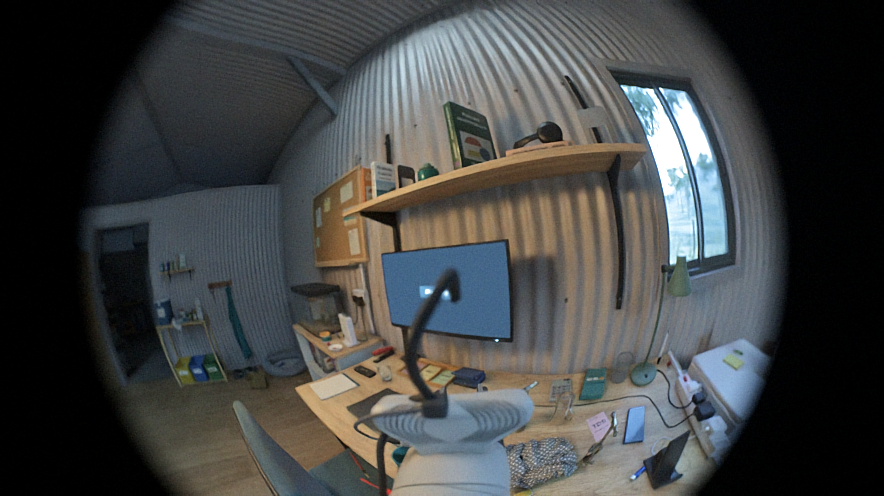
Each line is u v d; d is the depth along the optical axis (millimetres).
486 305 664
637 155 297
